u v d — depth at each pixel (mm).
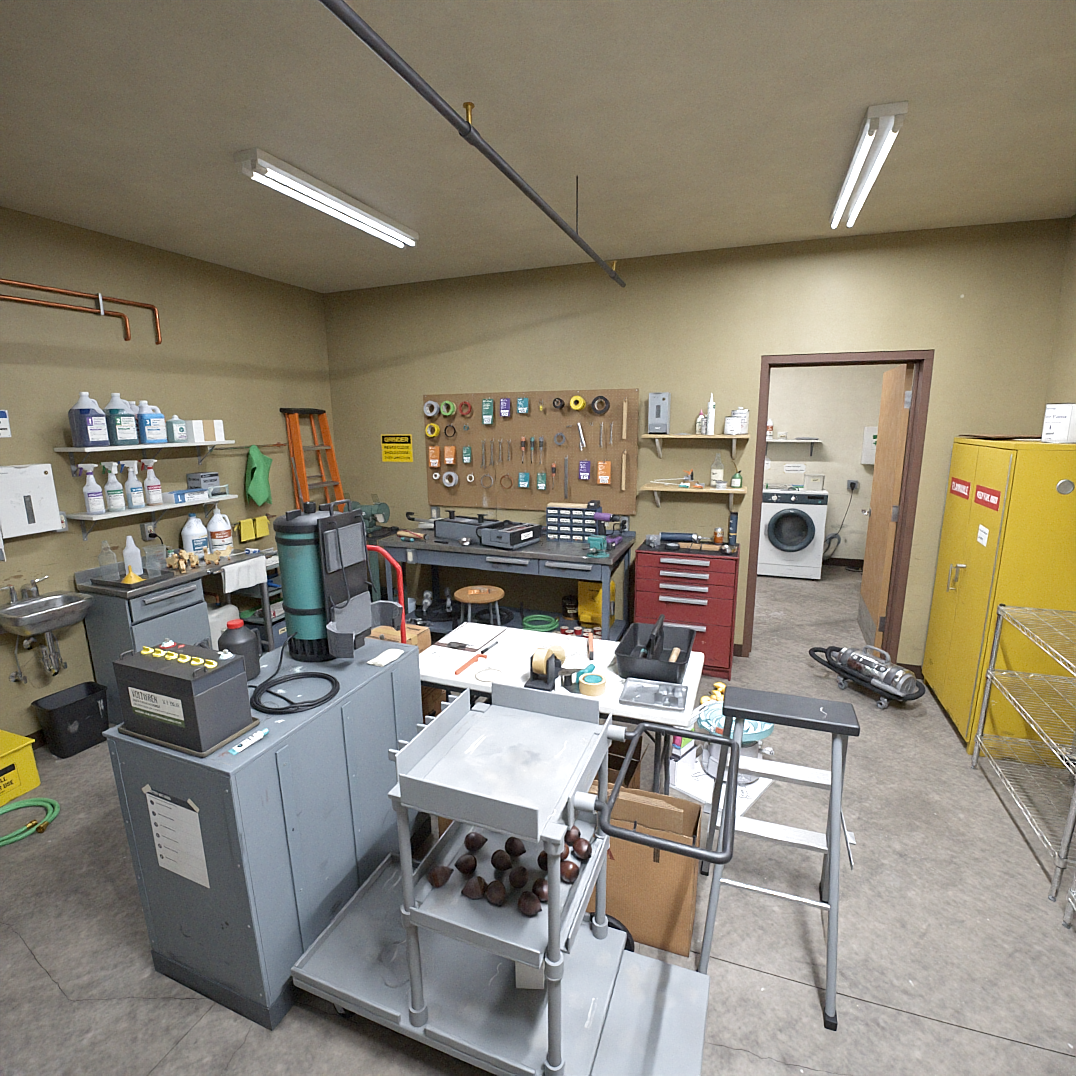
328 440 4868
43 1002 1676
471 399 4578
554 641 2663
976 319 3312
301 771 1684
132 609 3074
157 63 1695
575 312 4167
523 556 3866
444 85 1868
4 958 1817
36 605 2945
